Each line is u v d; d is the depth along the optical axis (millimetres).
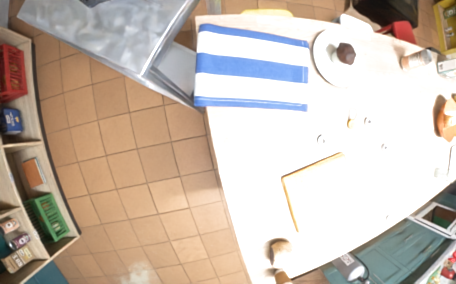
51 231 681
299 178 476
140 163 1072
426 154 732
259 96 404
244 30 367
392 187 659
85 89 840
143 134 1052
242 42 370
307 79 436
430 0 1911
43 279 675
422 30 1886
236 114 404
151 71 331
